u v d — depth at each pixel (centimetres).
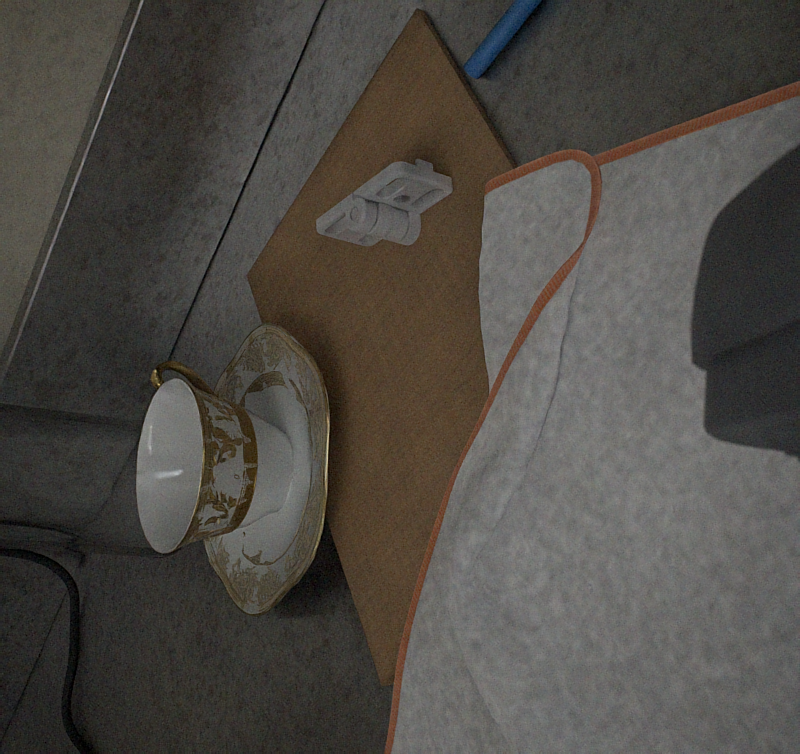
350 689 45.3
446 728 40.0
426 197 45.1
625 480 34.7
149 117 55.6
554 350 36.9
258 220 58.3
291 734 48.3
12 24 51.9
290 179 56.2
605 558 35.2
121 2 53.4
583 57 39.9
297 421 49.8
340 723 45.5
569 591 36.2
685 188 34.9
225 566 53.1
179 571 59.4
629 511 34.6
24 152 55.6
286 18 55.7
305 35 56.6
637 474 34.4
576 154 39.0
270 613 51.2
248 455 47.4
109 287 60.2
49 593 71.1
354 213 44.2
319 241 52.0
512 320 39.4
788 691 29.4
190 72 55.1
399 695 42.1
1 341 61.2
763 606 30.4
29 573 69.4
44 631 72.9
